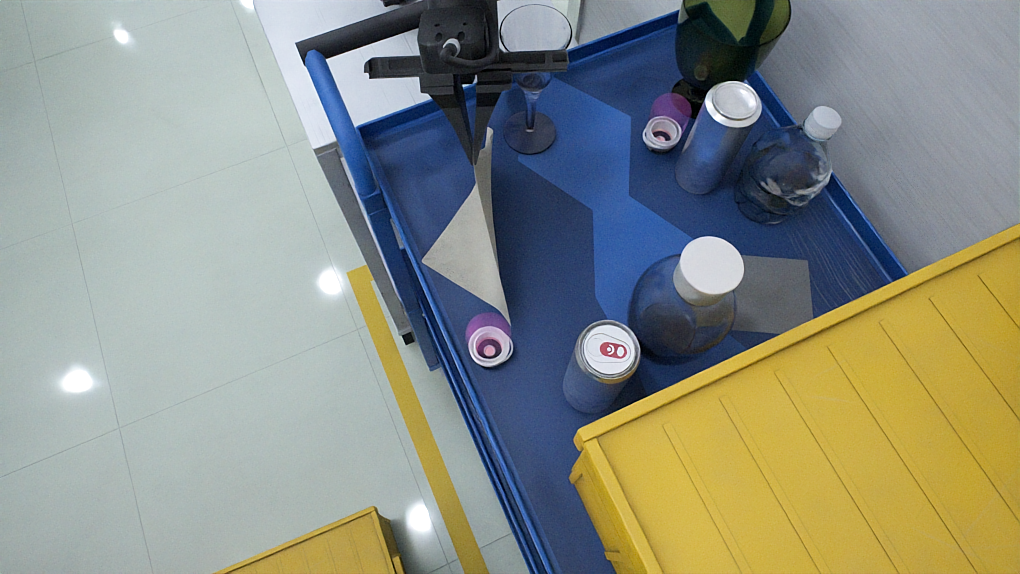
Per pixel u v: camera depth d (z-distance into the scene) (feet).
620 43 2.888
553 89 2.804
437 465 5.073
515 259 2.502
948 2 2.082
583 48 2.806
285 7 3.147
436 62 1.541
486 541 4.871
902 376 1.581
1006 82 2.010
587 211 2.583
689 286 1.812
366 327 5.493
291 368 5.354
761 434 1.526
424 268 2.484
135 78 6.440
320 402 5.251
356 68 3.014
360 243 3.728
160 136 6.189
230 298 5.579
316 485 5.010
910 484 1.487
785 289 2.462
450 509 4.952
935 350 1.607
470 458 5.097
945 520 1.456
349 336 5.461
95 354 5.383
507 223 2.560
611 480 1.465
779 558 1.425
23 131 6.196
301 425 5.181
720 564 1.420
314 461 5.077
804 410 1.545
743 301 2.443
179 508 4.938
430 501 4.974
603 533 2.011
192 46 6.596
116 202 5.918
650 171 2.655
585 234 2.545
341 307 5.558
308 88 2.969
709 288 1.781
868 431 1.531
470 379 2.324
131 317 5.507
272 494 4.983
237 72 6.479
